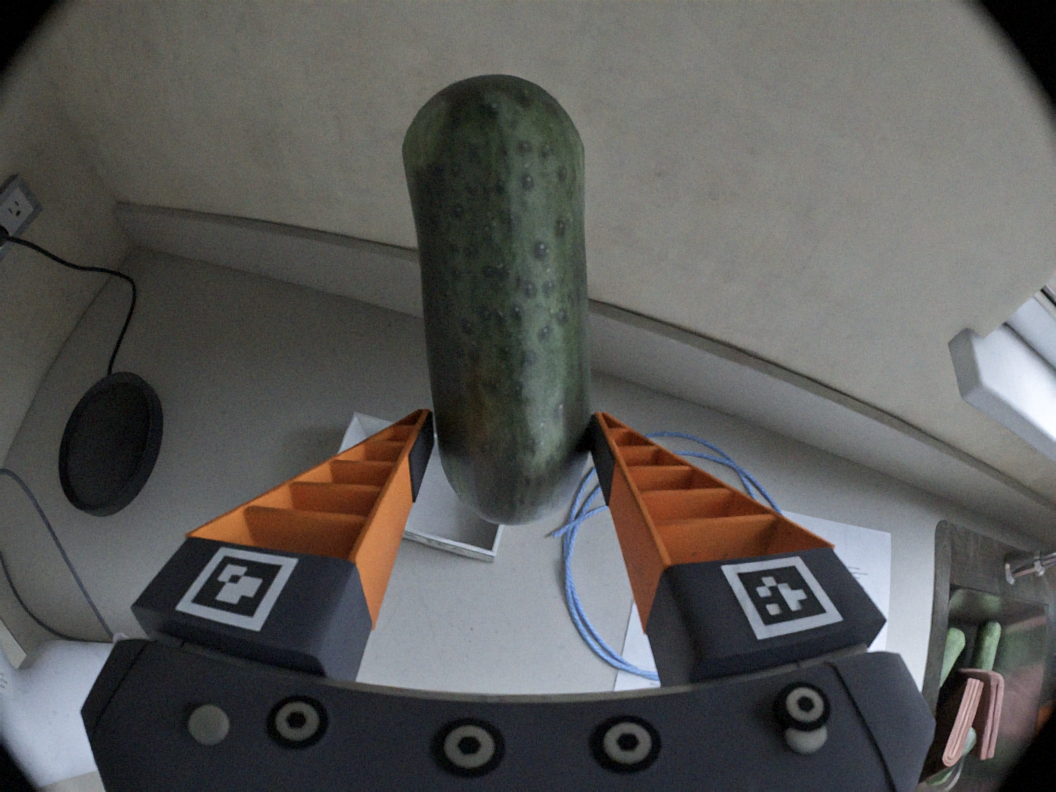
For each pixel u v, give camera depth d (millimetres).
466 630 354
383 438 130
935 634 344
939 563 386
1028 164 119
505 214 102
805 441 450
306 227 430
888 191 202
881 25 119
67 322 448
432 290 117
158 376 437
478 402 119
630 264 354
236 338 466
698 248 314
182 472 390
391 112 283
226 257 493
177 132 329
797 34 151
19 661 350
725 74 192
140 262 520
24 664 118
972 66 102
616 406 458
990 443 330
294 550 90
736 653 55
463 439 126
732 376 404
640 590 87
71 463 359
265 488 393
